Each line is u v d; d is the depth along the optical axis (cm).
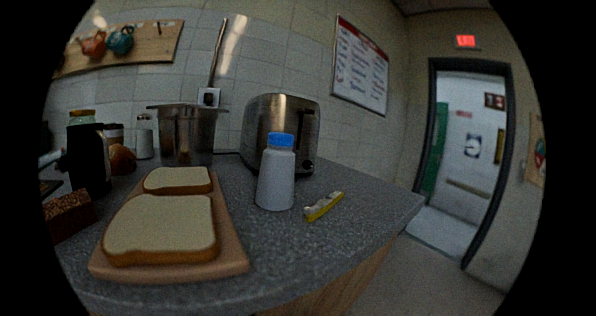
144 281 5.8
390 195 32.3
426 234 144.4
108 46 18.8
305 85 74.5
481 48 47.1
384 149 130.3
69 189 7.8
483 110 127.9
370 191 34.0
